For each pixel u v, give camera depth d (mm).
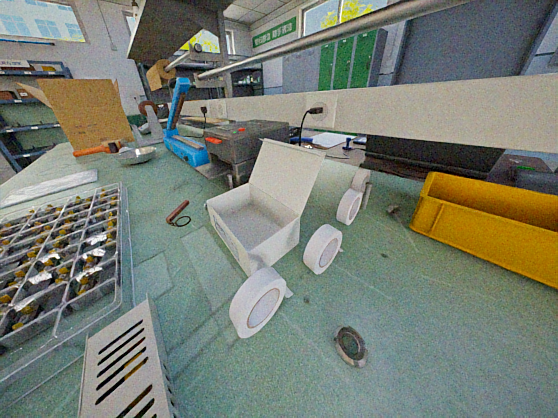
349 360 138
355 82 2639
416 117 303
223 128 412
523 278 189
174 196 411
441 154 538
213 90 4276
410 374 133
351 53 2562
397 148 621
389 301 179
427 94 284
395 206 290
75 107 863
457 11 2094
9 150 2346
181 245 270
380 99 335
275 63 4204
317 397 126
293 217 248
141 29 820
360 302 180
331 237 193
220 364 146
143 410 123
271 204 289
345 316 170
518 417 113
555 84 201
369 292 188
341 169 479
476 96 247
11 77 2339
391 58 2550
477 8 1985
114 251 250
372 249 237
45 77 2528
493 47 1983
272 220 302
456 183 274
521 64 1871
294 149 266
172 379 140
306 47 338
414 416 116
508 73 1962
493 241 198
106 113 950
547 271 175
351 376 134
